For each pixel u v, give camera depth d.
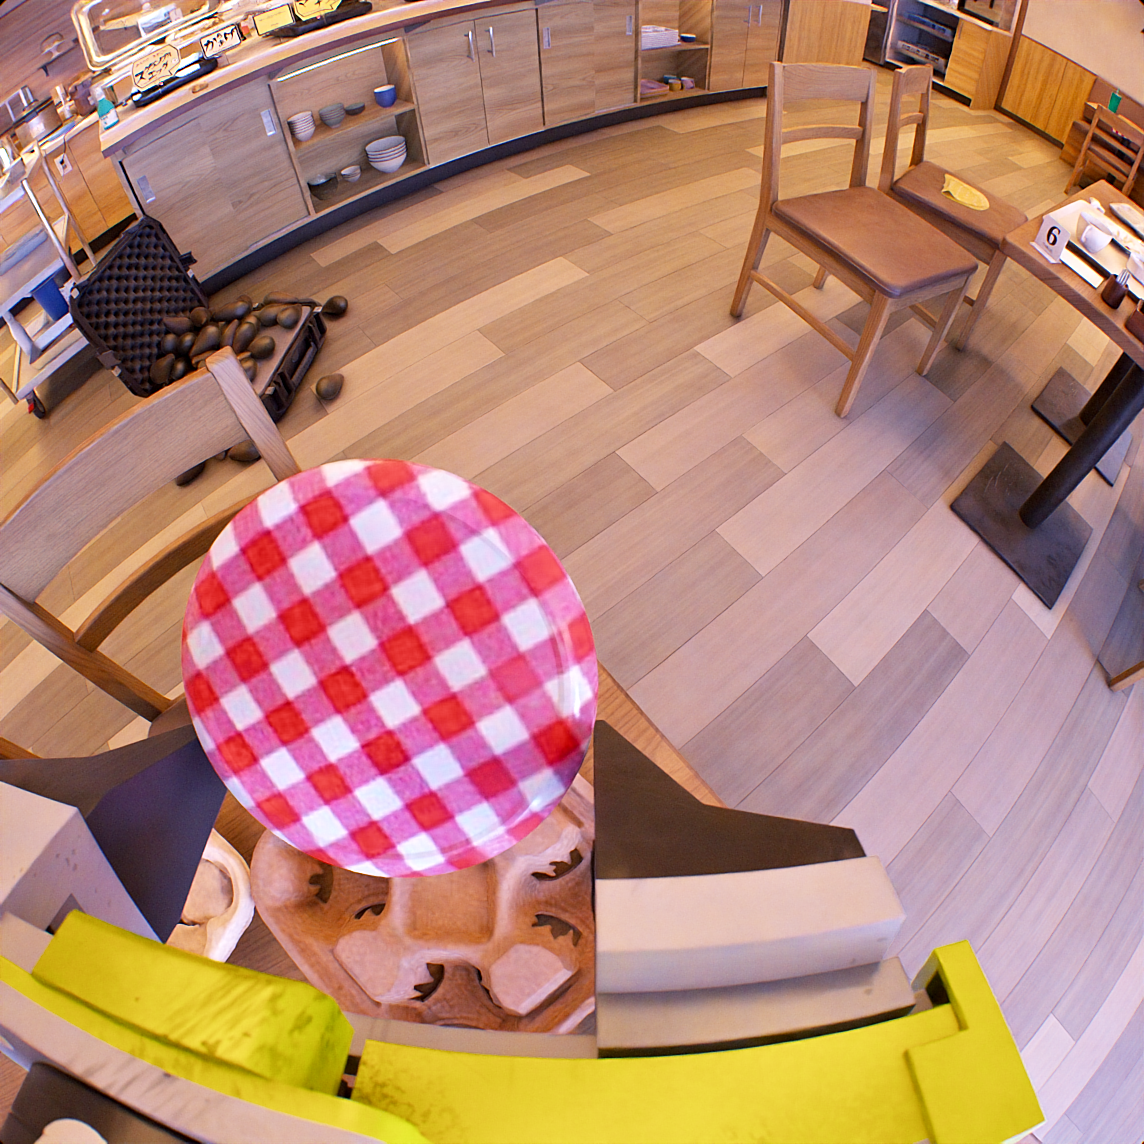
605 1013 0.059
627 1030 0.056
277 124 1.538
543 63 1.924
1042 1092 0.641
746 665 1.169
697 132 2.404
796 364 1.565
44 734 1.109
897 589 1.232
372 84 1.787
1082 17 1.910
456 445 1.455
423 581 0.107
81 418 1.643
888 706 1.111
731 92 2.632
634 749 0.113
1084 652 1.126
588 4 1.760
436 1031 0.060
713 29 2.154
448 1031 0.060
